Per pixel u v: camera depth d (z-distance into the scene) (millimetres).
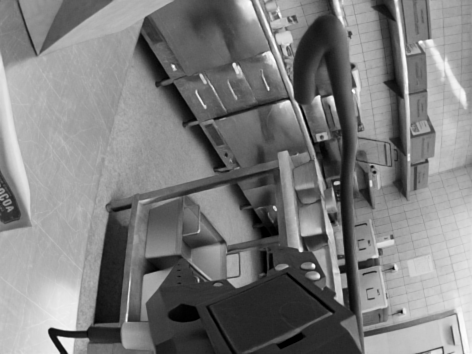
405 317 3855
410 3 2457
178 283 168
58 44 285
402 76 3049
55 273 256
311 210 1461
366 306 3454
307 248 1532
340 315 83
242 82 2650
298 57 57
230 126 2964
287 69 2622
